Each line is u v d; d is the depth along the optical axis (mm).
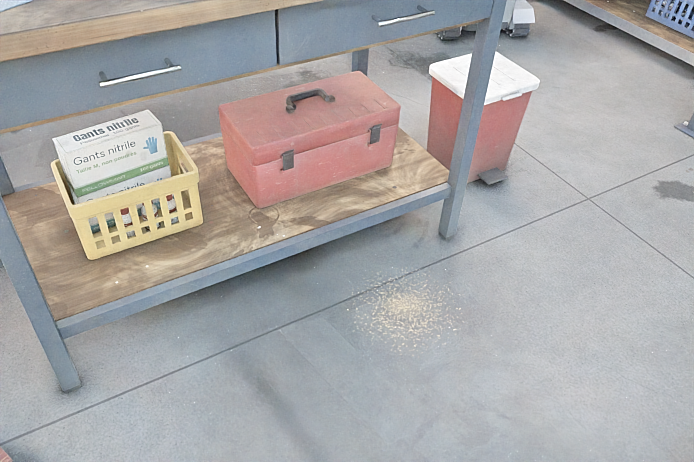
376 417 1417
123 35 968
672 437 1411
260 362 1515
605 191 2081
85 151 1384
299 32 1164
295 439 1369
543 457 1362
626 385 1511
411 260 1799
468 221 1938
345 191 1703
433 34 2925
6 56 900
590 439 1399
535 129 2348
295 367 1509
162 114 2315
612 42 2943
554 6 3236
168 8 979
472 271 1776
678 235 1931
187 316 1612
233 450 1344
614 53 2856
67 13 940
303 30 1165
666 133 2366
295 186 1646
